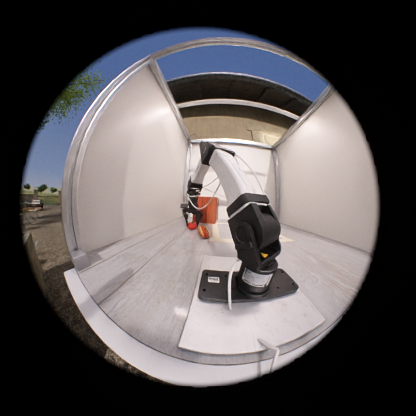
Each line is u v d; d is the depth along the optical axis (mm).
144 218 398
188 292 114
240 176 154
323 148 185
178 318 64
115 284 86
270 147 751
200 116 986
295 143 425
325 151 178
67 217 68
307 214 397
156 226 501
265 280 80
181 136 713
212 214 678
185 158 908
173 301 92
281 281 94
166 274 153
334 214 174
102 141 138
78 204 108
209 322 57
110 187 209
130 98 144
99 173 161
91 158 123
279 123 785
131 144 253
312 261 119
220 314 68
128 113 177
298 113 565
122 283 95
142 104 211
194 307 80
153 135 363
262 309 61
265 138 923
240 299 83
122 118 166
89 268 83
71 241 71
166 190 601
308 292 51
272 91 436
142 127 274
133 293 85
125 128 198
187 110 1009
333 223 175
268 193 827
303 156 381
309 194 380
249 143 799
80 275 54
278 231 105
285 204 674
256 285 84
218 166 207
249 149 839
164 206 591
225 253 258
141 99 190
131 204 313
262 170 827
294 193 547
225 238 389
